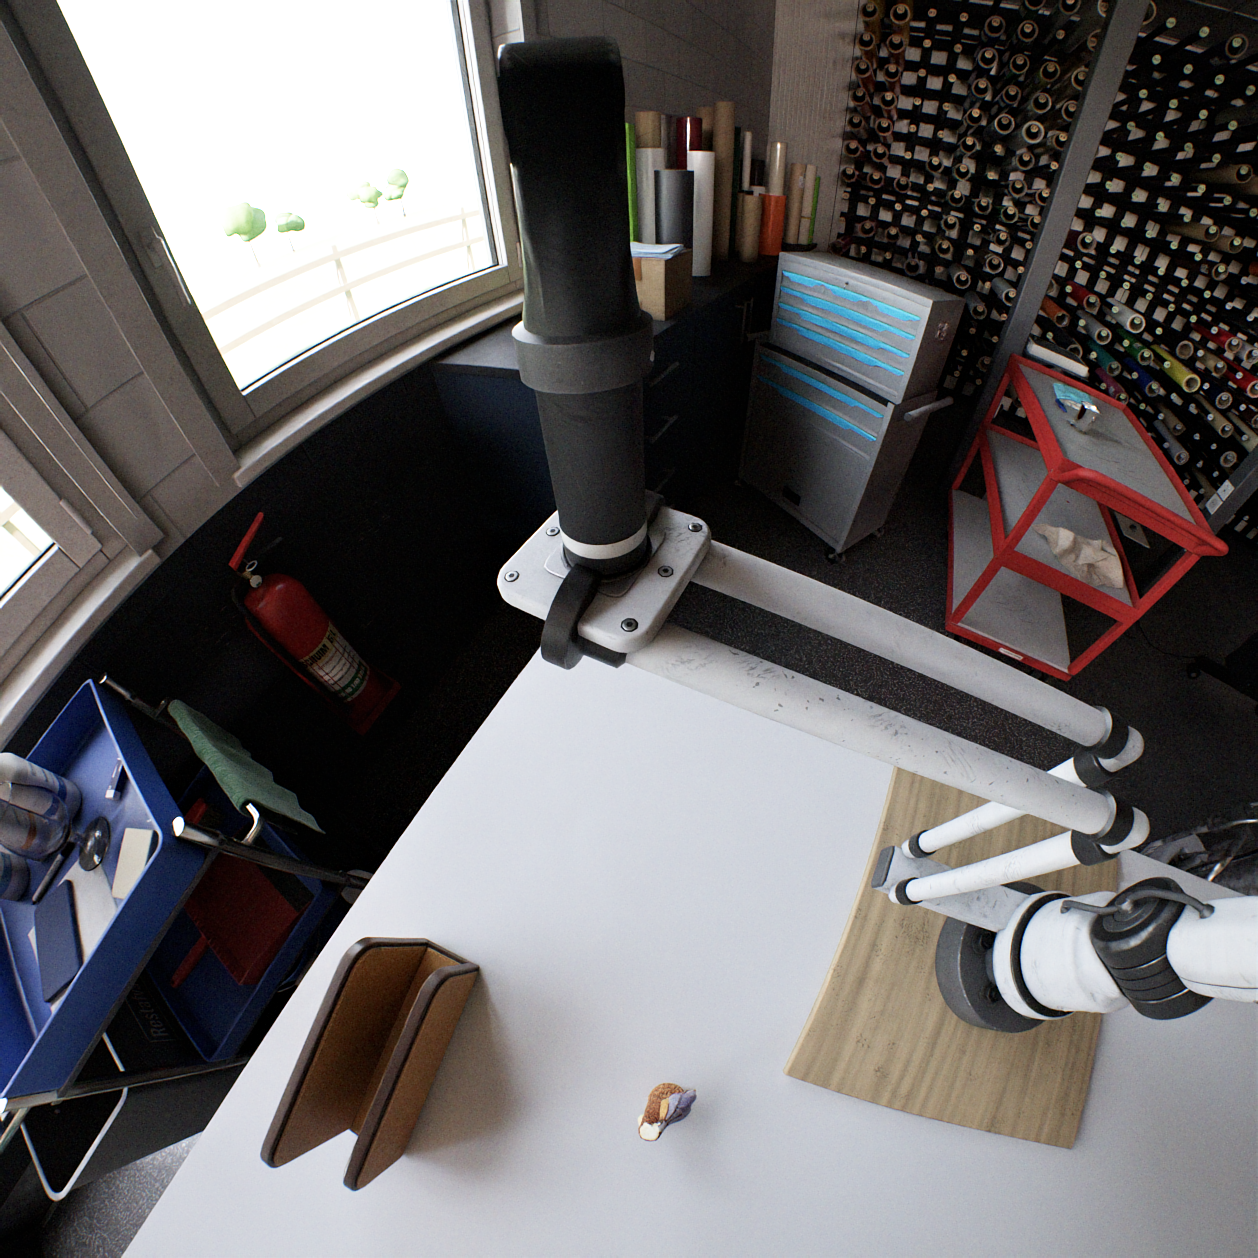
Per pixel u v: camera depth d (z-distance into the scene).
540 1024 0.347
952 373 2.706
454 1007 0.327
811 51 1.492
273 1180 0.206
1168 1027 0.233
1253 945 0.093
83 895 0.327
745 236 1.566
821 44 1.434
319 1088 0.220
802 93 1.736
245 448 0.733
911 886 0.294
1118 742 0.139
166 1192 0.165
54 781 0.372
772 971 0.371
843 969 0.355
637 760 0.518
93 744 0.468
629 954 0.390
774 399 1.633
